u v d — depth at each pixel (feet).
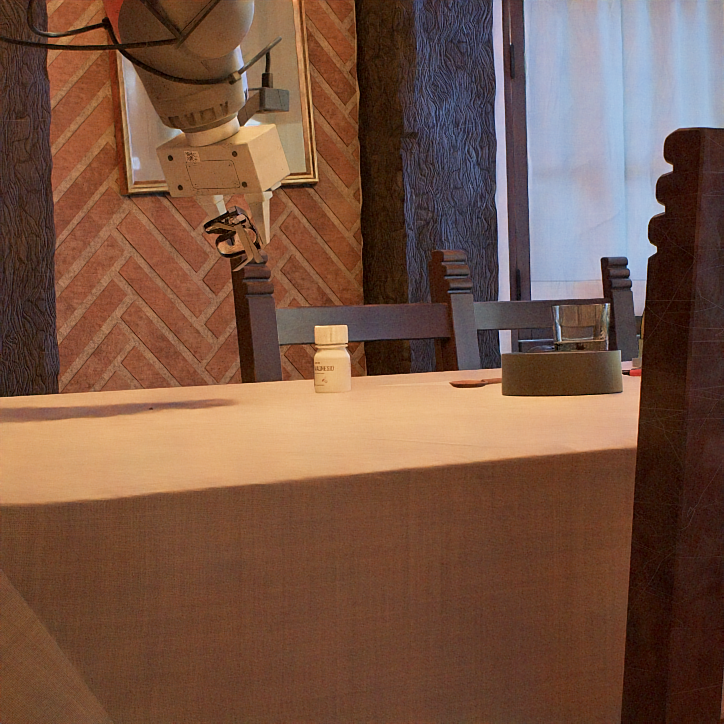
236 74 6.118
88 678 3.167
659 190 3.338
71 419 5.757
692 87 14.535
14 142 10.623
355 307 9.053
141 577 3.191
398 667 3.554
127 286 11.519
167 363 11.694
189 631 3.255
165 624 3.227
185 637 3.252
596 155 13.746
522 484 3.758
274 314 8.613
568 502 3.841
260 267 8.616
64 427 5.326
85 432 5.052
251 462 3.821
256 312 8.550
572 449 3.861
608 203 13.758
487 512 3.699
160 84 6.105
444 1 12.580
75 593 3.128
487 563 3.700
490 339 12.837
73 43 11.270
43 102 10.742
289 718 3.398
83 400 7.130
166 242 11.698
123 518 3.165
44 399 7.311
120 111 11.399
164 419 5.592
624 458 3.940
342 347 7.189
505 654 3.732
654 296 3.357
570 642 3.846
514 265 13.543
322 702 3.439
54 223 11.193
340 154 12.555
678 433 3.326
